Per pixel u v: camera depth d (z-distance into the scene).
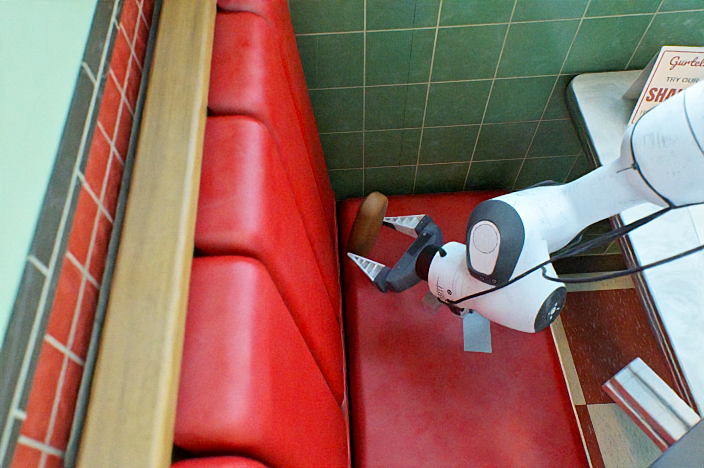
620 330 1.474
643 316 1.494
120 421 0.317
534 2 0.791
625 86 0.891
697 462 0.553
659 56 0.766
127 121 0.451
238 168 0.464
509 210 0.686
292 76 0.698
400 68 0.877
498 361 0.956
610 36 0.853
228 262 0.418
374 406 0.918
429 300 0.875
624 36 0.855
